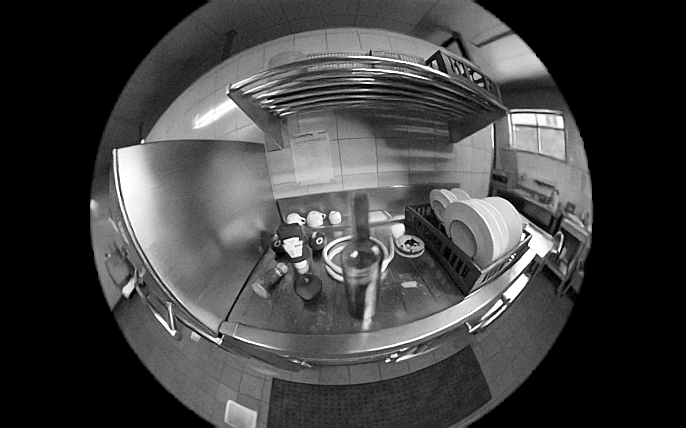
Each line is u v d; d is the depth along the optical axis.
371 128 0.663
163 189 0.130
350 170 0.752
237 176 0.420
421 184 0.767
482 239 0.234
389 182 0.784
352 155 0.720
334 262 0.487
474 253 0.270
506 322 0.357
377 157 0.727
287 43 0.389
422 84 0.326
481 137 0.642
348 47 0.437
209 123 0.552
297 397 0.304
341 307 0.313
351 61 0.216
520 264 0.206
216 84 0.433
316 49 0.437
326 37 0.392
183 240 0.182
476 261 0.273
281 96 0.390
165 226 0.135
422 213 0.735
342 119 0.641
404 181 0.784
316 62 0.212
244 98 0.287
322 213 0.776
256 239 0.518
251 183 0.515
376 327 0.247
